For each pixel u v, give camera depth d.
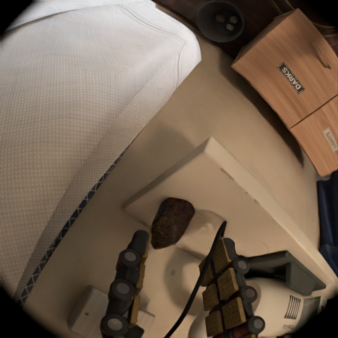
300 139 0.610
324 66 0.398
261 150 0.585
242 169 0.150
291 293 0.171
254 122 0.661
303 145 0.618
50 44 0.054
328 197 0.779
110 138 0.086
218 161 0.137
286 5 0.545
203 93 0.537
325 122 0.516
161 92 0.128
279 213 0.157
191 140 0.404
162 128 0.373
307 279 0.180
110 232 0.232
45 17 0.059
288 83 0.505
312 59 0.408
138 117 0.098
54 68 0.052
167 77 0.131
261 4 0.712
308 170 0.889
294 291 0.180
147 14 0.125
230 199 0.155
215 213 0.176
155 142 0.347
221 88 0.635
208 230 0.203
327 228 0.623
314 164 0.642
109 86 0.064
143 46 0.089
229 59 0.937
